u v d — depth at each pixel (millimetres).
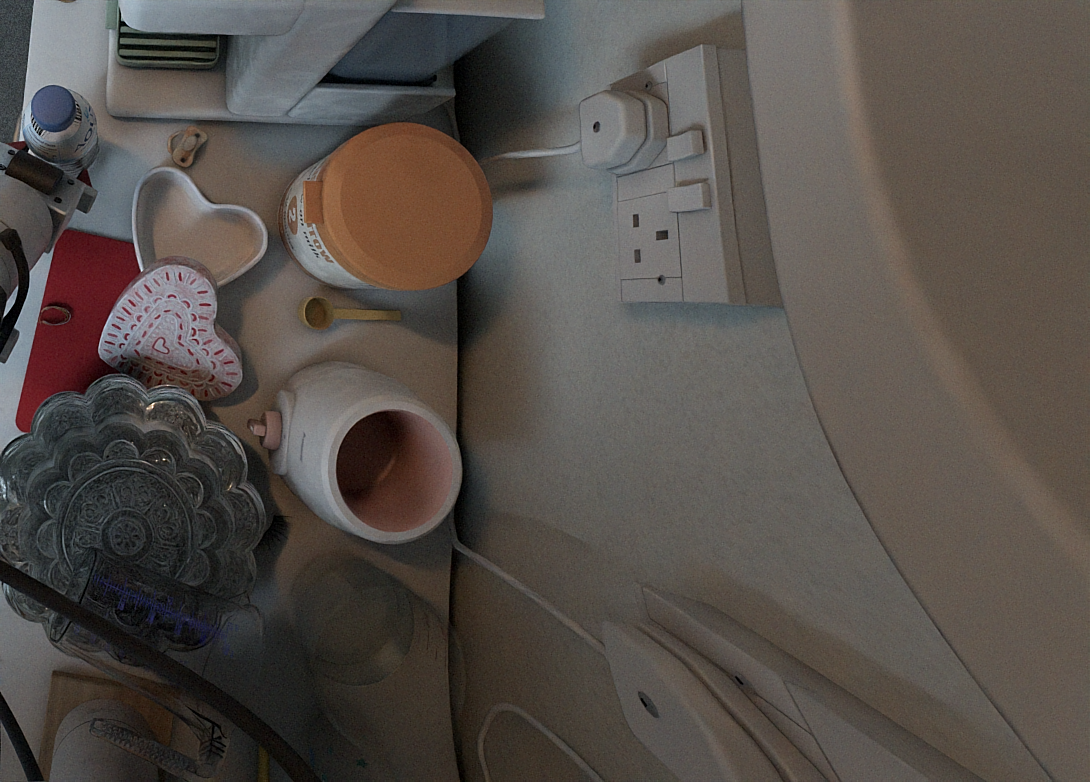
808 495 355
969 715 337
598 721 479
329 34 463
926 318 142
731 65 375
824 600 359
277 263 687
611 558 458
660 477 422
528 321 588
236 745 603
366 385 552
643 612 395
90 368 667
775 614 375
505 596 570
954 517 143
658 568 425
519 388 590
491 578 594
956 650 147
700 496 398
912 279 144
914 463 145
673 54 438
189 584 556
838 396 151
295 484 570
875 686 354
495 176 664
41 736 606
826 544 353
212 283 605
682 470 408
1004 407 139
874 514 150
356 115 661
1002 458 139
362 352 670
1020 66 151
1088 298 143
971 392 140
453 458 514
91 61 731
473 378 672
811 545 358
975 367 140
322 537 638
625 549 447
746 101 371
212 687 217
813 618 363
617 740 468
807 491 355
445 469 520
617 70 495
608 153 411
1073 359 141
